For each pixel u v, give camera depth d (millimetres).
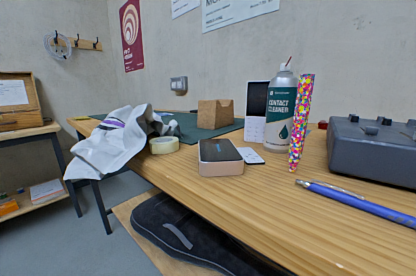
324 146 313
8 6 986
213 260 645
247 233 133
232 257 650
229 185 181
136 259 905
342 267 89
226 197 159
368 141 166
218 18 745
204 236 728
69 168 308
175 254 684
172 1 908
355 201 135
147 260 902
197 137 371
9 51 1054
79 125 576
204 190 171
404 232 107
